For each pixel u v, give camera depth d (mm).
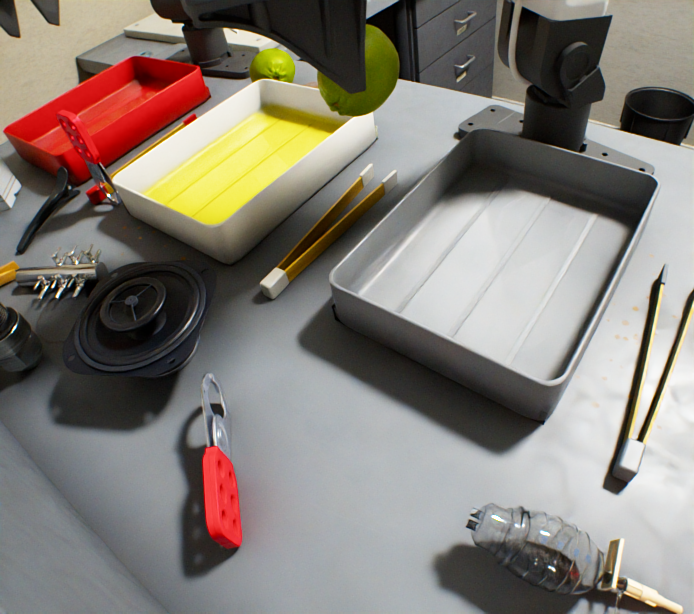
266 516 297
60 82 1217
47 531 221
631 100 1679
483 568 262
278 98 598
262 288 408
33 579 162
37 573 169
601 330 352
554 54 375
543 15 362
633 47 1661
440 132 545
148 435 344
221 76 728
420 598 256
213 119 559
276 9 275
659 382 318
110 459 335
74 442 347
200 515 302
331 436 327
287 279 417
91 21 1214
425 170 502
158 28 1192
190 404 357
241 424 341
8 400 380
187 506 307
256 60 622
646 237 405
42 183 600
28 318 439
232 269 443
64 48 1190
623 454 276
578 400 319
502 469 297
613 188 413
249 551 284
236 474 317
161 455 332
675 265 381
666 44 1591
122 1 1255
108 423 354
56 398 375
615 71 1757
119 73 717
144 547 292
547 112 435
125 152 608
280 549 283
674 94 1633
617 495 276
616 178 405
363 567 271
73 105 682
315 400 346
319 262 434
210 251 443
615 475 280
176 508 306
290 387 356
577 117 433
